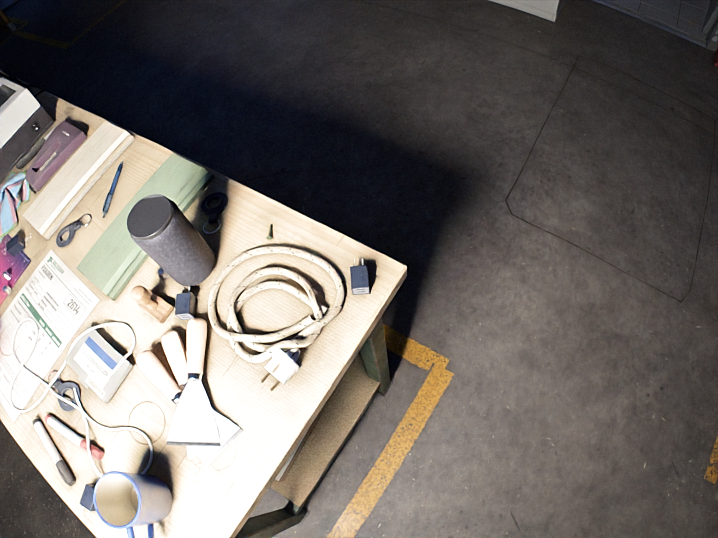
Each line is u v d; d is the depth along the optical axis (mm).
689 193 1720
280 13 2572
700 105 1968
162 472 576
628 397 1377
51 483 571
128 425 611
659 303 1514
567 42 2237
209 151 2055
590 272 1603
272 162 1979
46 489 1385
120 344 673
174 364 628
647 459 1270
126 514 517
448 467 1352
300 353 643
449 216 1767
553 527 1220
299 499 1170
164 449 592
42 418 622
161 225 563
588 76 2094
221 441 590
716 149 1824
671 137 1873
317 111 2101
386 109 2065
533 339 1514
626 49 2200
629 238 1650
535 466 1320
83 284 732
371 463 1382
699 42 2230
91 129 929
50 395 641
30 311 719
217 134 2103
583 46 2217
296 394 616
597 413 1369
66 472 566
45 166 858
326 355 638
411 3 2497
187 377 616
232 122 2130
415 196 1824
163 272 705
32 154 907
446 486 1325
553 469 1307
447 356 1519
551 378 1445
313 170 1934
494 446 1366
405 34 2339
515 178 1824
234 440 592
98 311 705
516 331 1533
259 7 2644
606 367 1436
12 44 3113
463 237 1720
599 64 2138
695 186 1734
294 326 649
